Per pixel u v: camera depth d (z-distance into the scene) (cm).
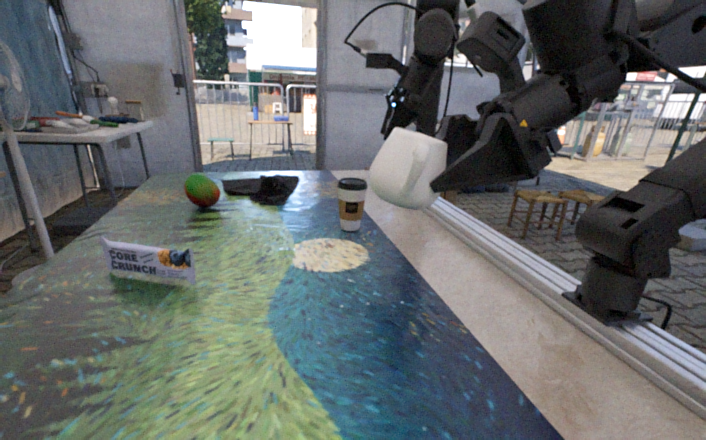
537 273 55.4
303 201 94.2
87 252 61.4
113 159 338.6
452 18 60.2
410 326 45.4
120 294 49.6
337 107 372.7
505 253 61.0
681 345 40.0
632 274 41.7
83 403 32.9
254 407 33.0
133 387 34.7
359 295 51.9
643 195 40.6
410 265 61.6
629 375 39.2
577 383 37.6
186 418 31.6
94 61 307.6
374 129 391.4
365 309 48.6
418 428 31.6
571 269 223.8
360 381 36.4
